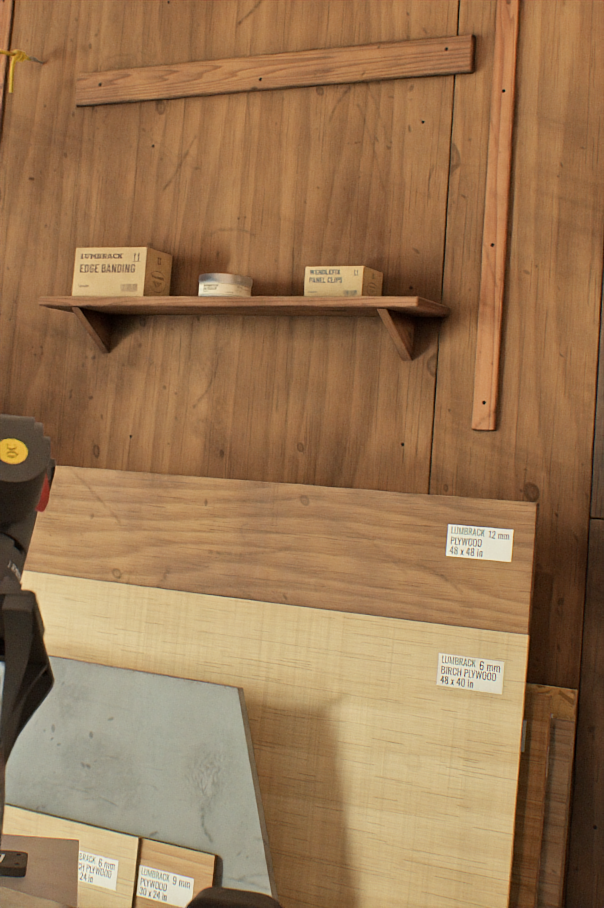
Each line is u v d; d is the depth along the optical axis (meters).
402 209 2.853
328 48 2.988
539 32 2.745
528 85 2.743
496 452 2.687
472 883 2.313
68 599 2.823
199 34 3.167
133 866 2.526
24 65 3.427
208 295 2.914
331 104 2.968
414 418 2.783
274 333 2.972
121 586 2.762
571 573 2.583
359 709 2.465
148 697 2.573
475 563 2.402
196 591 2.679
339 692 2.490
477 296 2.746
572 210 2.667
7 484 1.114
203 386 3.048
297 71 2.999
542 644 2.594
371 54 2.911
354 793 2.446
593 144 2.661
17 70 3.437
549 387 2.648
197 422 3.044
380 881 2.396
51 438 3.245
